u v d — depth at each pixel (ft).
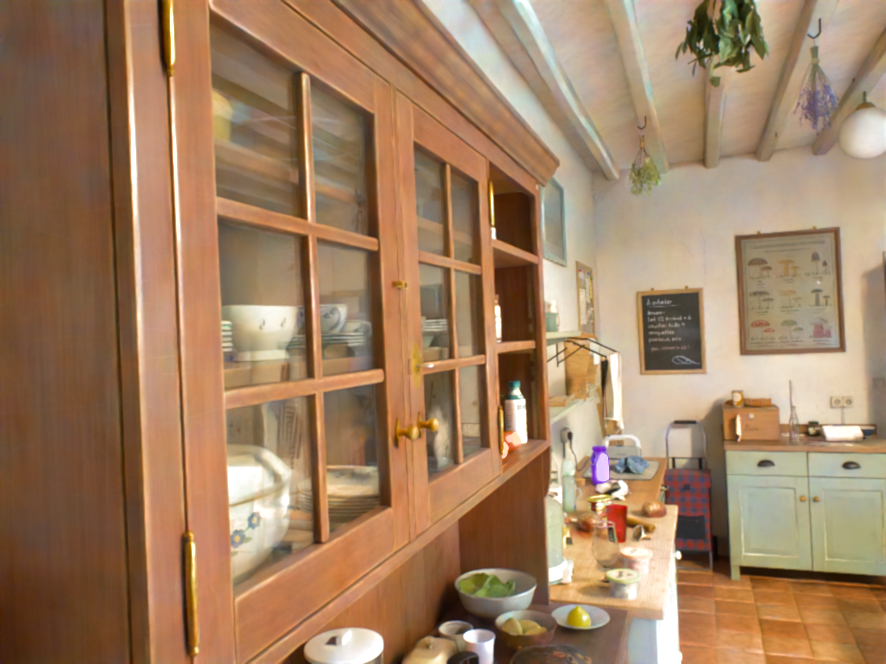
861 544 13.764
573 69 10.386
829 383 15.464
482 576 6.164
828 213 15.442
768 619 12.653
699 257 16.405
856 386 15.279
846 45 9.929
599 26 8.950
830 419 15.464
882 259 15.082
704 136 13.628
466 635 5.039
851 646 11.476
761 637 11.976
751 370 16.027
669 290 16.592
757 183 15.947
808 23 8.613
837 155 15.369
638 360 16.920
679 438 16.600
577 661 4.638
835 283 15.384
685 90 11.532
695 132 14.073
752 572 15.070
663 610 6.109
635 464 12.217
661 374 16.682
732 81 11.201
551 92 10.660
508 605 5.761
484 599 5.743
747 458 14.483
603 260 17.197
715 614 13.008
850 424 15.220
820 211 15.497
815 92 8.374
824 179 15.464
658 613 6.120
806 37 9.010
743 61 6.159
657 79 10.961
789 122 13.657
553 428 11.548
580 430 14.025
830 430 14.612
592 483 11.408
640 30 9.125
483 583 6.082
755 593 13.897
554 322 8.955
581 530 8.617
